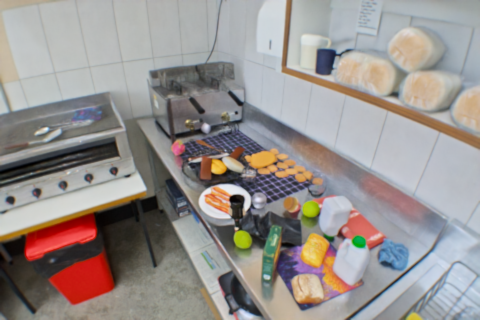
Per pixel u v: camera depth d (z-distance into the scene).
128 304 1.708
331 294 0.817
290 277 0.873
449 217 0.893
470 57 0.701
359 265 0.783
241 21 1.678
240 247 0.957
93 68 1.685
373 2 0.899
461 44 0.711
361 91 0.829
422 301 0.721
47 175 1.317
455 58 0.741
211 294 1.506
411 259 0.920
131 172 1.571
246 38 1.686
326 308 0.781
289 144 1.551
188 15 1.821
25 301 1.525
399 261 0.900
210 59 2.064
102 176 1.491
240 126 1.886
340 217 0.933
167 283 1.850
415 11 0.785
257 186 1.292
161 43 1.826
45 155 1.281
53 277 1.468
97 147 1.617
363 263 0.781
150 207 2.462
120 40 1.686
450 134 0.623
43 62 1.517
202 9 1.847
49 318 1.587
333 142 1.301
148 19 1.709
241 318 1.248
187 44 1.920
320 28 1.097
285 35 1.041
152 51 1.825
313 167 1.426
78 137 1.392
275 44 1.228
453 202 0.868
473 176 0.788
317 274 0.881
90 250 1.485
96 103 1.764
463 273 0.846
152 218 2.397
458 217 0.863
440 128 0.642
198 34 1.923
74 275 1.542
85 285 1.631
